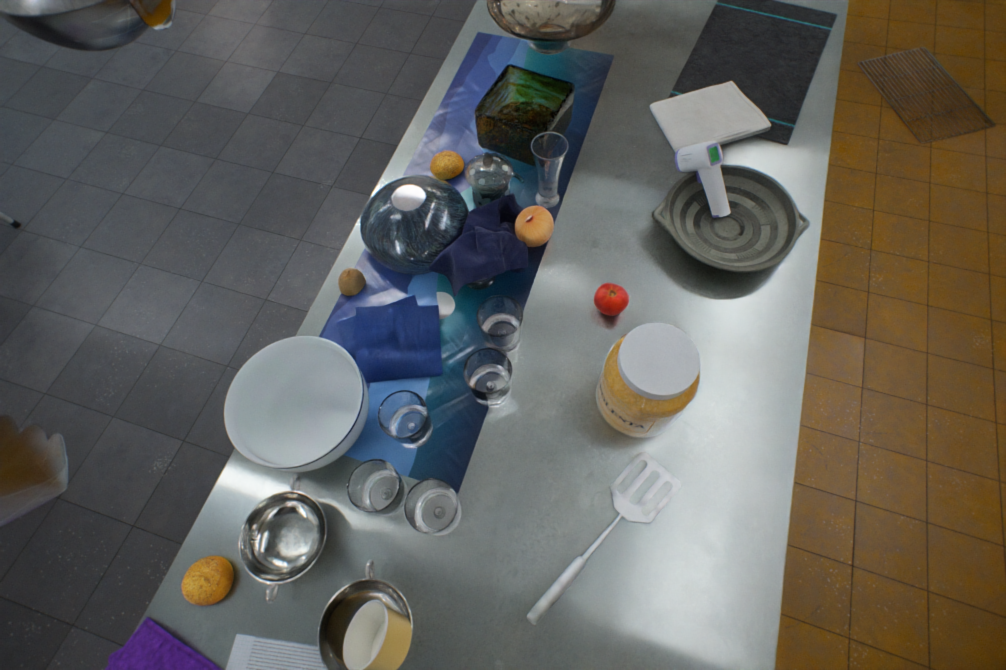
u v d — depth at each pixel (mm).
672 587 849
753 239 1094
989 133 2336
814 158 1198
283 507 909
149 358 2083
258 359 942
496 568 874
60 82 2789
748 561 859
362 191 2383
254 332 2108
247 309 2154
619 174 1207
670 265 1099
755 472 917
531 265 1115
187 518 1817
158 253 2296
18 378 2076
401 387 1016
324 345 954
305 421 982
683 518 892
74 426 1980
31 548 1805
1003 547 1658
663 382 795
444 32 2813
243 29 2906
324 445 957
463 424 979
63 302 2214
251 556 867
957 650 1553
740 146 1224
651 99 1301
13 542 1817
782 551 863
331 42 2825
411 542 898
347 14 2917
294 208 2362
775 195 1105
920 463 1771
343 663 803
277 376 994
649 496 906
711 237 1105
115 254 2305
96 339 2132
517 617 842
